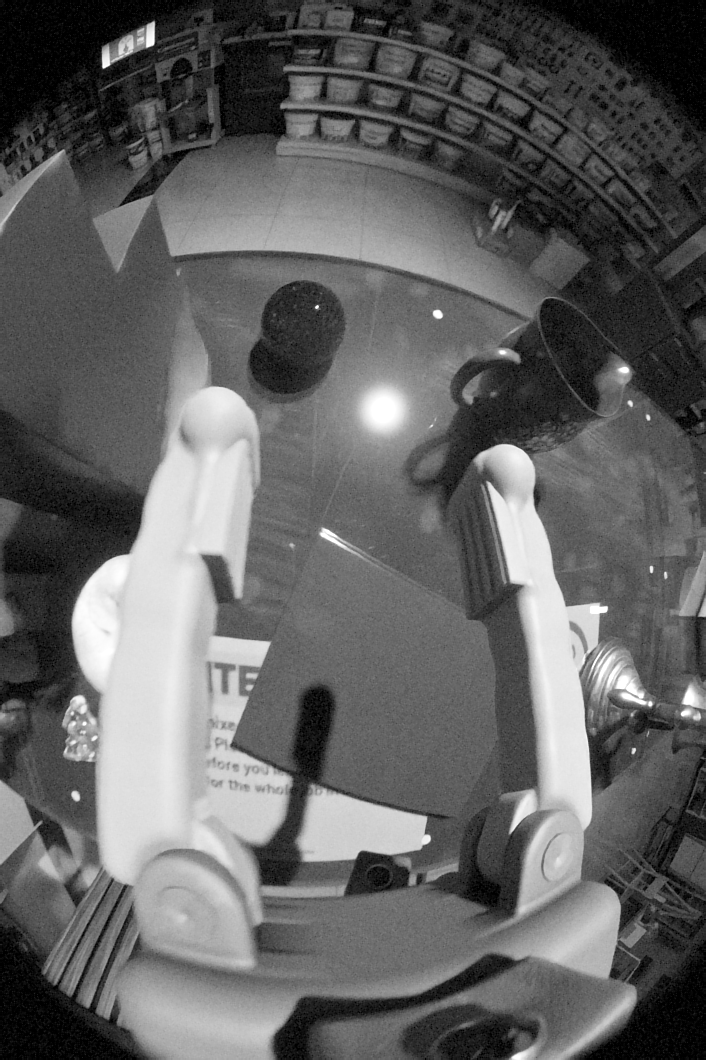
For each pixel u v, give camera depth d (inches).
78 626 6.09
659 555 13.84
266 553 9.42
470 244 65.29
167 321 8.15
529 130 38.63
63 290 2.75
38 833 26.98
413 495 10.53
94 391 4.60
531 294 67.82
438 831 9.58
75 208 2.04
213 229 50.88
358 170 61.76
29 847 23.81
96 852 32.34
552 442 8.23
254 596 9.22
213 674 8.69
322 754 8.39
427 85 32.19
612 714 9.58
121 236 4.44
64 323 3.09
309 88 34.48
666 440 15.59
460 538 3.55
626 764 12.15
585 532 12.18
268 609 9.27
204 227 50.48
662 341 44.16
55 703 7.09
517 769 2.04
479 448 11.27
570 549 11.86
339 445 10.18
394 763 8.78
